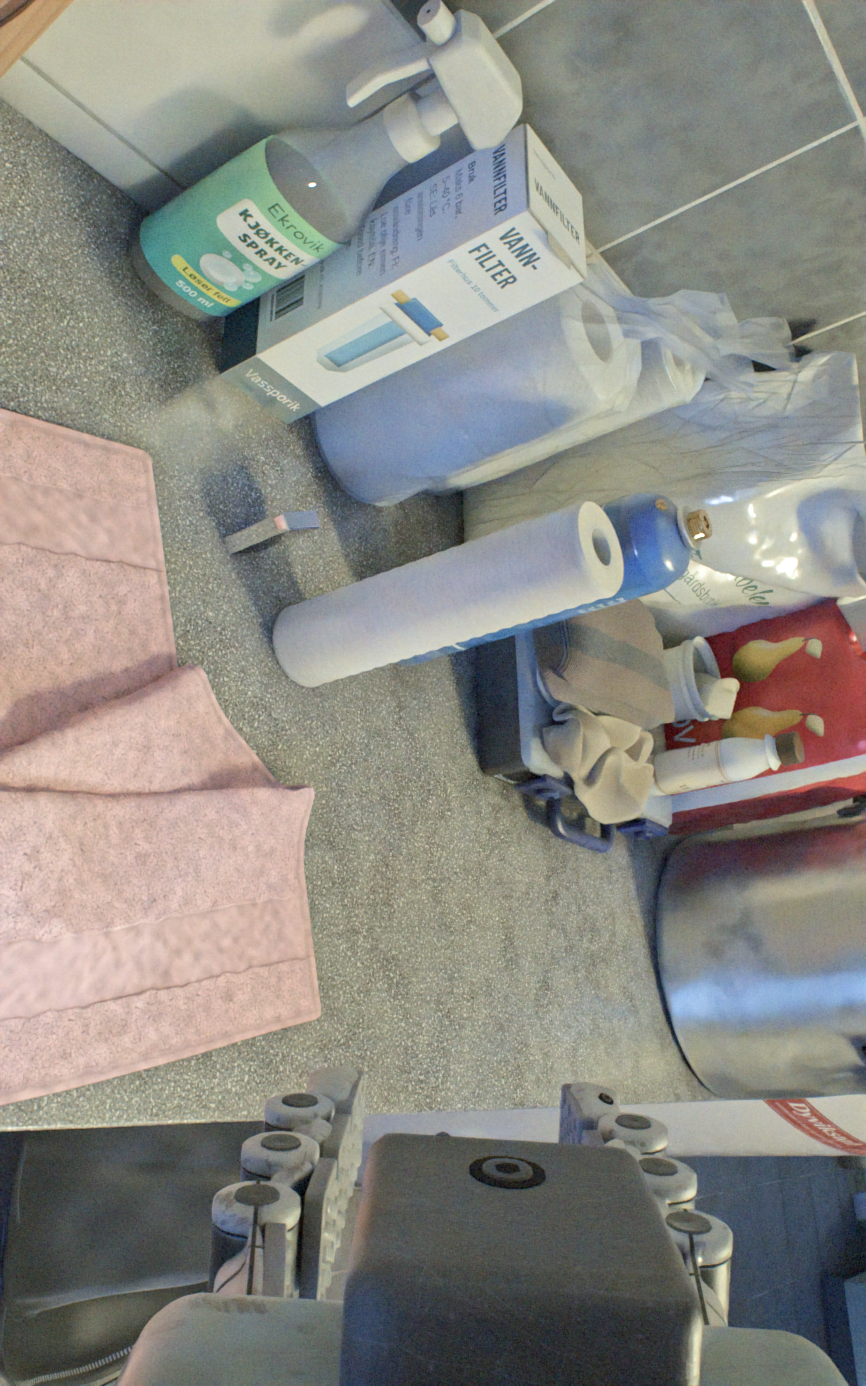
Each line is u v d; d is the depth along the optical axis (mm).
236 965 693
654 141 750
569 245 713
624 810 1040
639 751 1057
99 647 661
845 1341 3742
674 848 1304
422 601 724
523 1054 944
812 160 770
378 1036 795
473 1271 98
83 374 705
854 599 1098
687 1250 183
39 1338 1357
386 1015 808
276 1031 714
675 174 778
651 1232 108
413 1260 99
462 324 766
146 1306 1471
